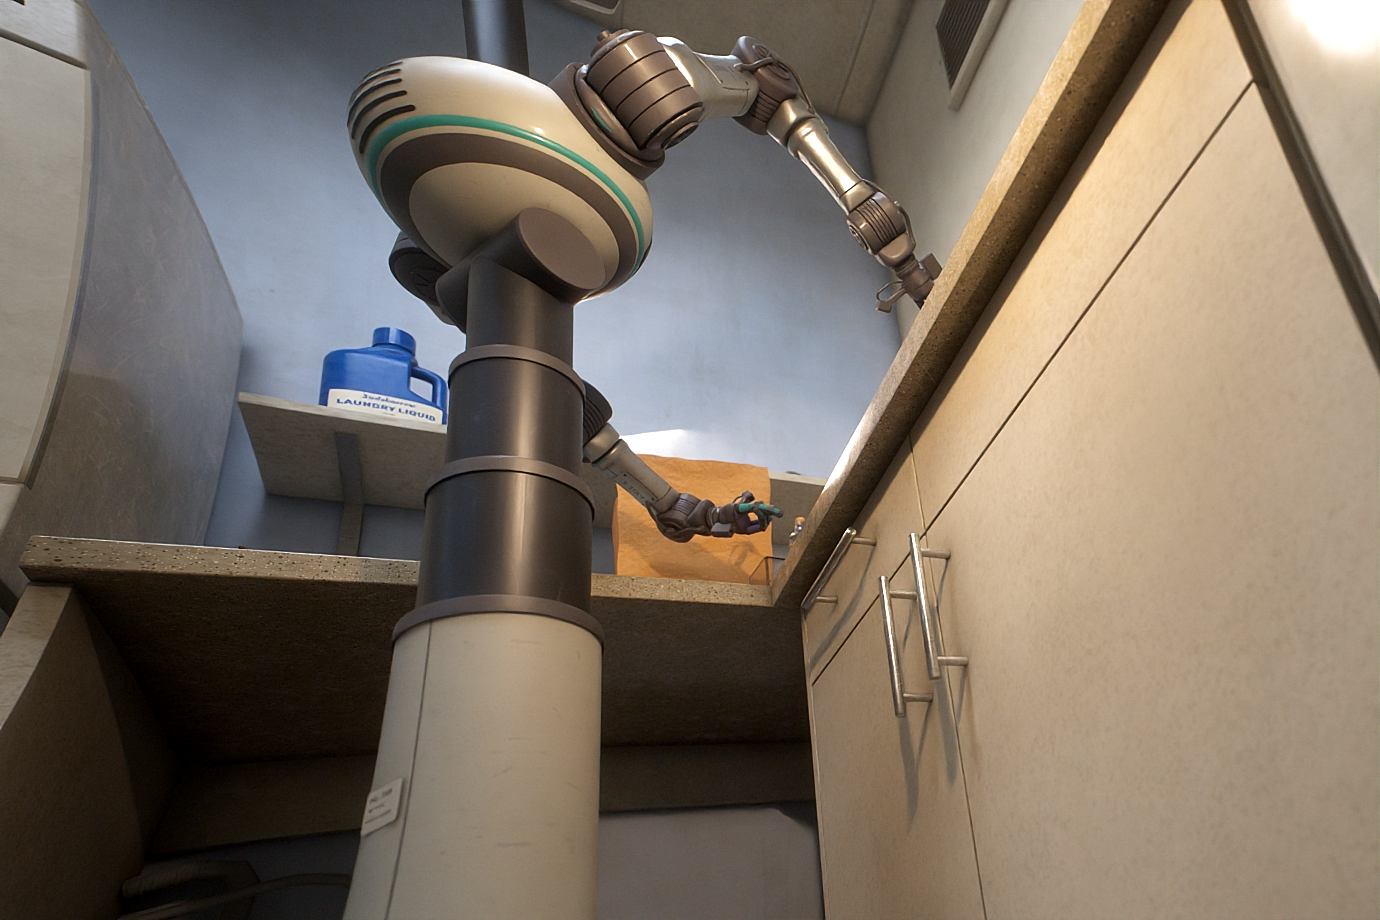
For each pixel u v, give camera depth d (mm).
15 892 1185
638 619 1412
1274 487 599
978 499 961
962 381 1012
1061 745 794
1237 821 608
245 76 2181
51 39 1432
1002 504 915
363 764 1626
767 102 1243
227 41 2204
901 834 1071
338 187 2143
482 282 987
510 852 718
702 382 2358
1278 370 604
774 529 2181
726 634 1510
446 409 1866
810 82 3013
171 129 2056
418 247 1152
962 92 2491
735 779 1907
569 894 740
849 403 2568
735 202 2714
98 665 1208
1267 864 583
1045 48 2137
